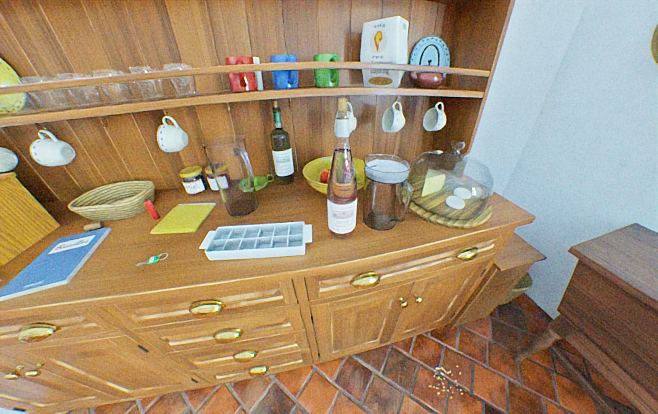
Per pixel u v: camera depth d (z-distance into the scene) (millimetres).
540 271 1117
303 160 863
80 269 414
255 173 842
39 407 605
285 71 532
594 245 580
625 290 476
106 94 568
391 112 726
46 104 535
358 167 766
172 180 769
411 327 889
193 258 459
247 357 643
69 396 603
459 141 788
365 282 531
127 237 517
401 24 517
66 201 693
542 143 1043
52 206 661
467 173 1147
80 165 650
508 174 1247
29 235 473
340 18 619
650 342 439
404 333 909
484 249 656
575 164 902
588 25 766
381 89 565
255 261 457
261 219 598
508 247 822
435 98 843
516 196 1237
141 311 441
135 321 451
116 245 488
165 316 466
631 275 473
